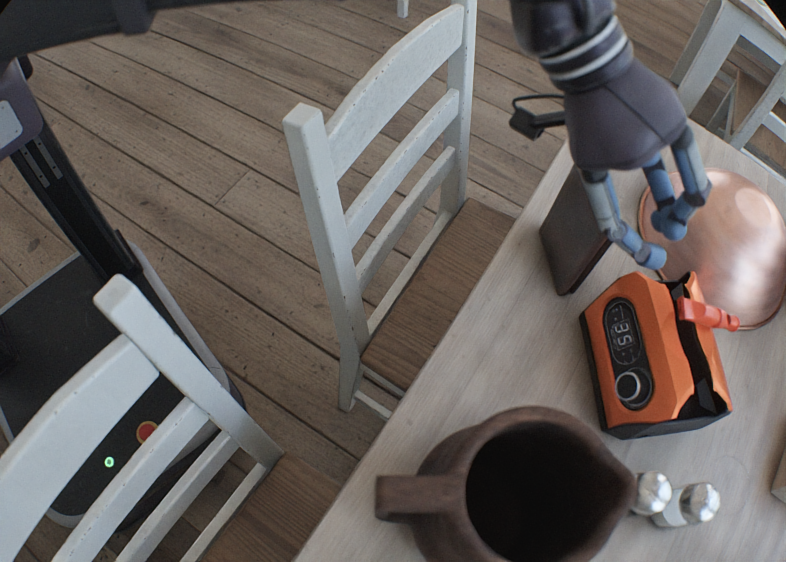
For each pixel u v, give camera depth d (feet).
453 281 2.910
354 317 2.411
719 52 3.845
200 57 5.830
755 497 1.492
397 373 2.653
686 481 1.520
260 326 4.328
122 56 5.880
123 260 3.382
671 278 1.831
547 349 1.706
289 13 6.298
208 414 1.735
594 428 1.592
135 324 1.231
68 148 5.114
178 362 1.454
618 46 0.905
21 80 1.235
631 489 0.940
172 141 5.191
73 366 3.216
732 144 3.725
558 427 1.019
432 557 1.155
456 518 0.931
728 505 1.482
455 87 2.404
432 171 2.656
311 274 4.574
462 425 1.577
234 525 2.269
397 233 2.556
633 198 2.028
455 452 1.003
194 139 5.216
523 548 1.326
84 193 2.738
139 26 0.837
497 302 1.773
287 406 4.044
